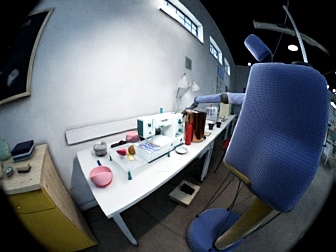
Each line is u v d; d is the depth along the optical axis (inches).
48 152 19.00
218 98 41.23
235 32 115.00
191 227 25.38
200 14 70.98
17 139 9.38
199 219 27.67
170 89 59.67
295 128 6.19
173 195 43.46
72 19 14.18
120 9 25.07
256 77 10.60
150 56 44.24
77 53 21.73
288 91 6.66
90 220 25.28
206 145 38.47
